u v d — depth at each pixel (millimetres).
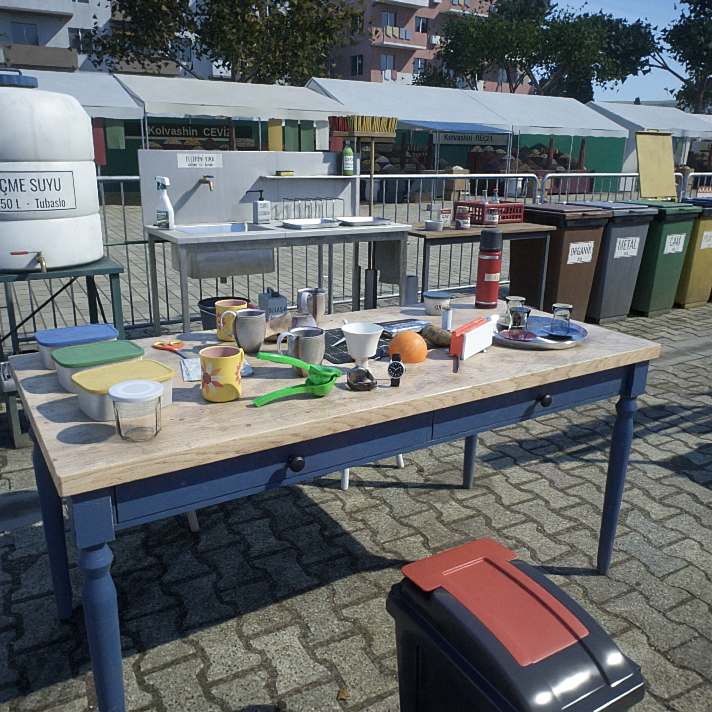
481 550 1367
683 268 5707
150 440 1219
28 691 1637
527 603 1214
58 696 1622
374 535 2325
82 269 3130
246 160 3879
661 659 1777
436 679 1266
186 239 3219
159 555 2190
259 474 1331
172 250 3633
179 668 1715
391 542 2281
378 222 3863
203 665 1730
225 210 3890
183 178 3714
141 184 3603
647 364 1916
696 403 3610
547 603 1209
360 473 2762
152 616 1902
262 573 2103
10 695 1622
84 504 1134
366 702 1624
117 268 3199
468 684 1116
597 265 5106
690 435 3196
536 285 4916
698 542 2320
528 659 1094
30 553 2185
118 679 1270
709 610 1975
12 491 2569
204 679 1685
